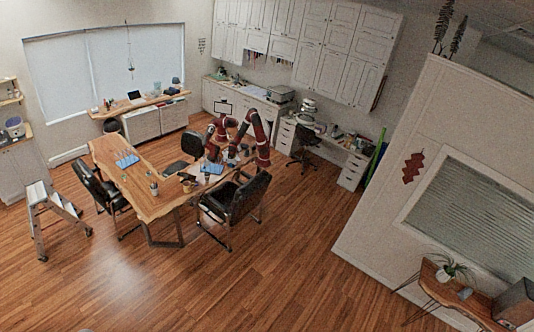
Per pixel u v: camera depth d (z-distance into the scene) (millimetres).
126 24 3180
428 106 1607
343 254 2802
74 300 1818
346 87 3469
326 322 2155
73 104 3156
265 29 3866
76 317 1702
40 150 2917
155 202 2130
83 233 2440
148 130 4044
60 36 2524
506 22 1410
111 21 2963
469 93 1377
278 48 3893
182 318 1976
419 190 1901
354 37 3051
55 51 2566
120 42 3322
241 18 4064
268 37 3899
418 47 2870
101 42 3068
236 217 2377
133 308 1936
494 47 2782
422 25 2704
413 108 1688
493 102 1288
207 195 2434
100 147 2649
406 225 2126
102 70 3309
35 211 1790
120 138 2875
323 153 4678
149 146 4106
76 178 3121
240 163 2854
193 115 5363
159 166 3706
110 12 2876
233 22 4202
